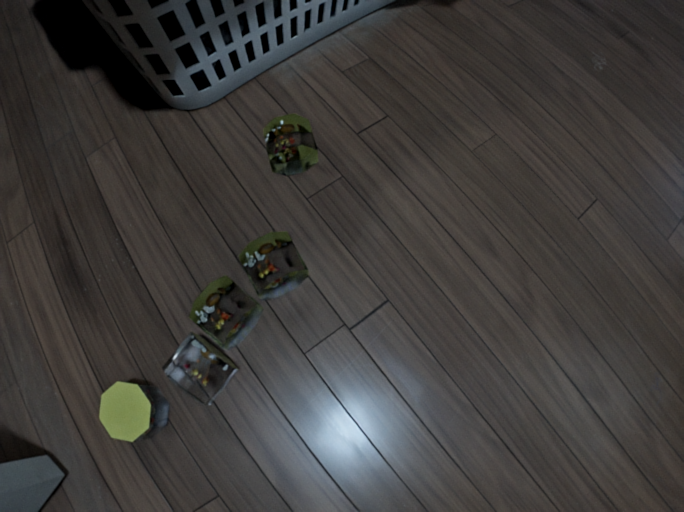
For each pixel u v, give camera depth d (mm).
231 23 436
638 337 432
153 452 379
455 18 636
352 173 508
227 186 499
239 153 518
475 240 478
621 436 387
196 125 535
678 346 427
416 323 439
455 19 635
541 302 450
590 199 504
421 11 639
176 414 396
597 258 472
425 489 373
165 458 377
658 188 517
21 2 678
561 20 657
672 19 694
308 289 452
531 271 464
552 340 432
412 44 603
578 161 528
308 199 494
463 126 542
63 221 478
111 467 369
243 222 481
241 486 370
